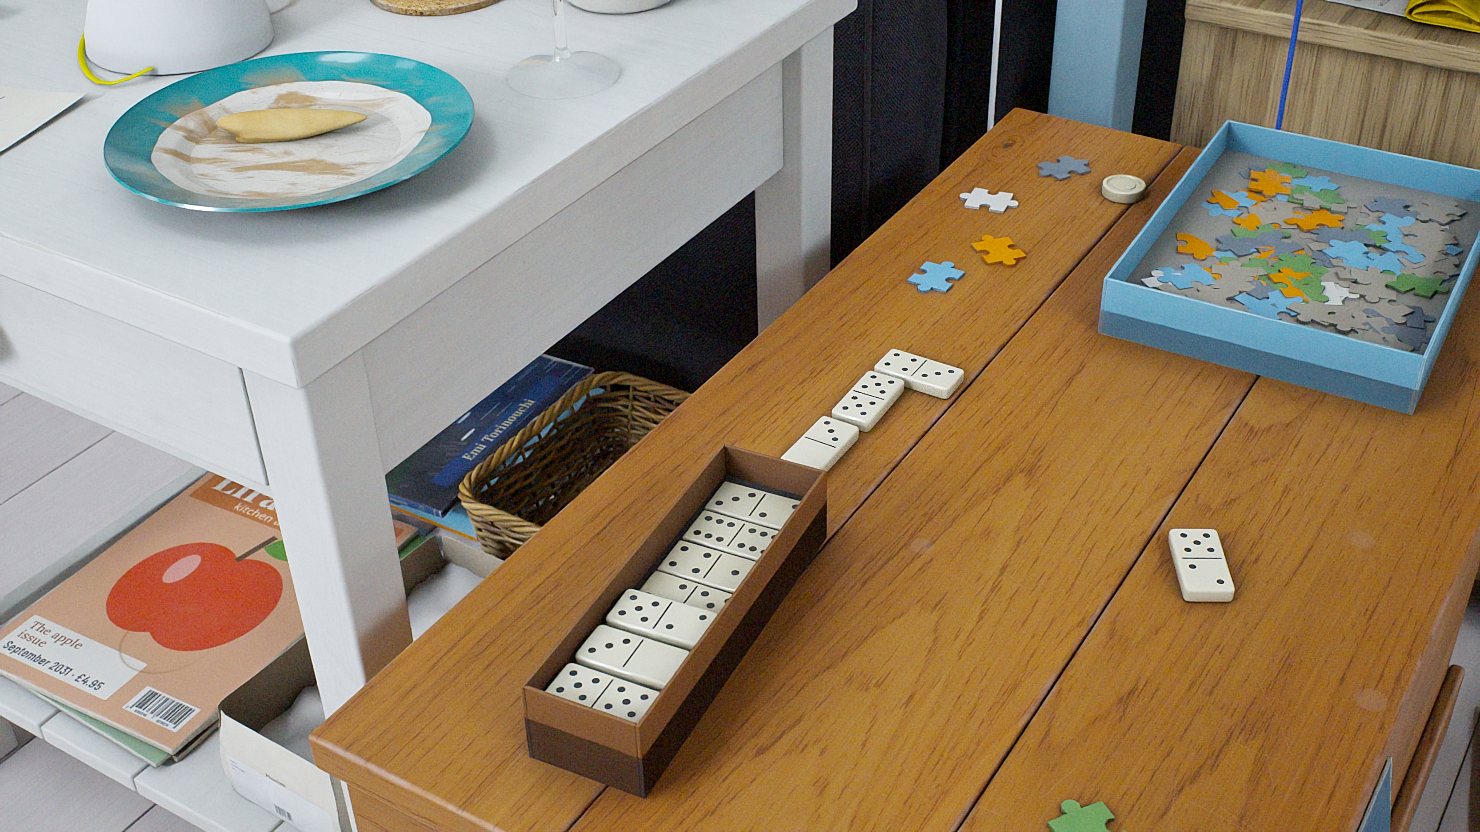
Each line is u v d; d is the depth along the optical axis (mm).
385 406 902
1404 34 1243
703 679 748
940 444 923
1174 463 904
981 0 1441
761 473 853
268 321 797
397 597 936
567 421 1420
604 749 713
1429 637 789
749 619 784
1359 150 1122
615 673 737
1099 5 1284
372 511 894
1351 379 942
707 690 756
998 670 778
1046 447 918
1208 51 1336
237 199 867
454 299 926
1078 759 731
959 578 831
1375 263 1032
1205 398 953
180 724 1202
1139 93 1891
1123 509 873
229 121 934
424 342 915
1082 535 856
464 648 799
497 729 755
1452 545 843
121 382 913
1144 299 984
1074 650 790
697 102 1030
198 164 918
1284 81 1190
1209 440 920
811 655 789
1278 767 725
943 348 1002
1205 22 1317
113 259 849
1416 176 1111
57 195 908
